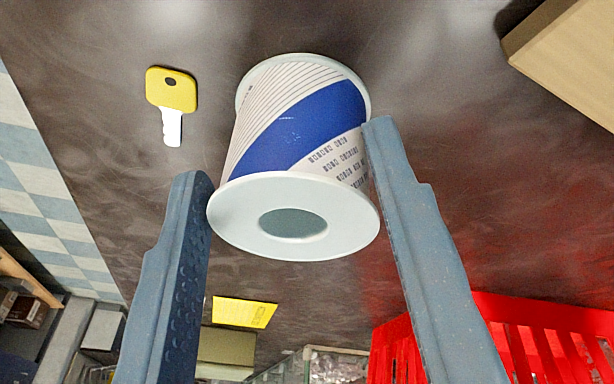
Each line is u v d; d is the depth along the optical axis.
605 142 0.170
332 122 0.125
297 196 0.113
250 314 0.460
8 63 0.154
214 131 0.180
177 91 0.157
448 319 0.075
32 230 2.323
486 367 0.067
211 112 0.169
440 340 0.073
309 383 0.781
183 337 0.101
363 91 0.151
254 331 0.552
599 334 0.351
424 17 0.125
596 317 0.365
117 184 0.227
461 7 0.121
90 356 3.730
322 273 0.332
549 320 0.347
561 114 0.157
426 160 0.189
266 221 0.139
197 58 0.145
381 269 0.316
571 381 0.553
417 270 0.083
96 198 0.243
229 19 0.130
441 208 0.228
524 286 0.331
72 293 3.497
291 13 0.127
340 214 0.121
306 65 0.138
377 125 0.119
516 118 0.161
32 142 1.557
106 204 0.249
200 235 0.126
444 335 0.073
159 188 0.228
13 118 1.435
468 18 0.124
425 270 0.083
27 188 1.884
